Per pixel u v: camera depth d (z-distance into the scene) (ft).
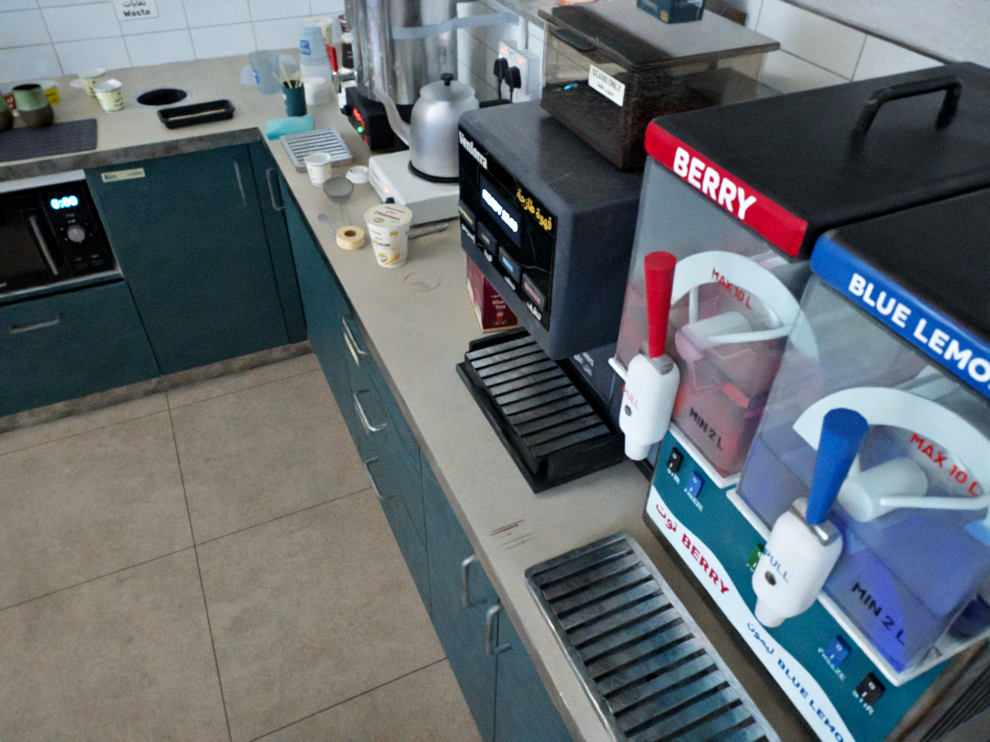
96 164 6.363
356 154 6.346
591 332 2.968
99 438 7.787
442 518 4.440
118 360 7.691
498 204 3.010
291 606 6.344
